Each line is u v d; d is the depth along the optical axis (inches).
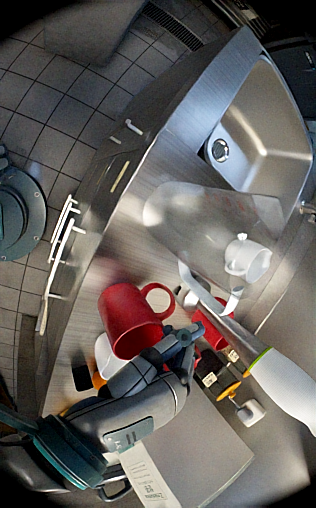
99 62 22.73
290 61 24.24
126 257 11.01
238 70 8.07
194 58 10.19
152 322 8.93
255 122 18.06
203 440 13.84
